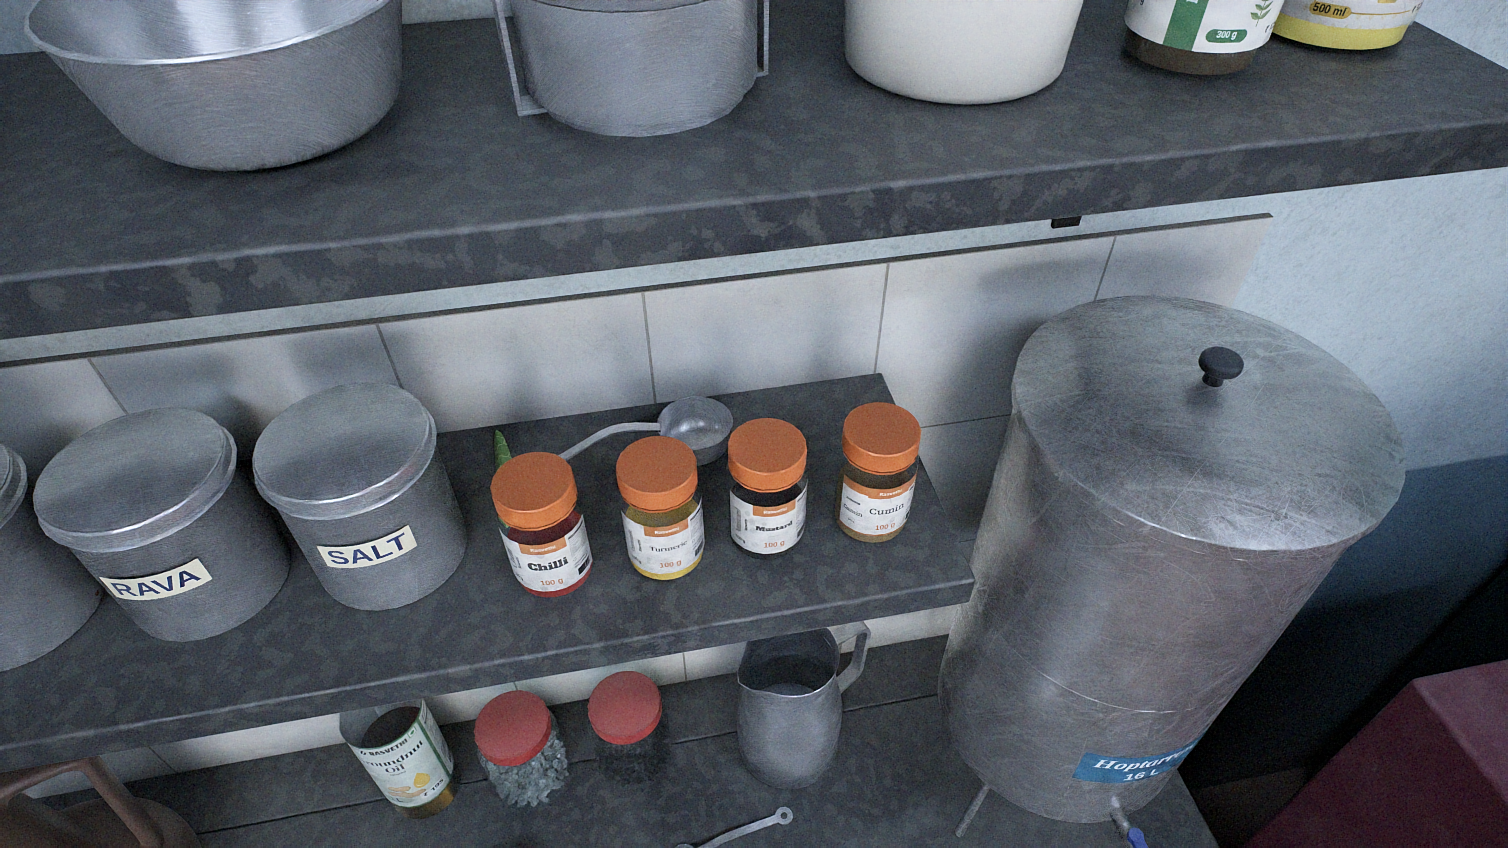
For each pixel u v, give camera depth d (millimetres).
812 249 704
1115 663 664
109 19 413
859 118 441
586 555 624
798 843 976
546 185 395
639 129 424
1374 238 819
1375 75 475
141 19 426
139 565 547
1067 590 647
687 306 710
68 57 340
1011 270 751
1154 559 580
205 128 364
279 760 1044
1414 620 1450
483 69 483
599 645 607
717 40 406
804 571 649
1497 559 1351
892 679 1117
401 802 959
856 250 713
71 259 355
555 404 755
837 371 793
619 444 741
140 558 544
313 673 591
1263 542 542
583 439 745
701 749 1053
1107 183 419
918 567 651
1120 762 760
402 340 680
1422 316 912
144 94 349
